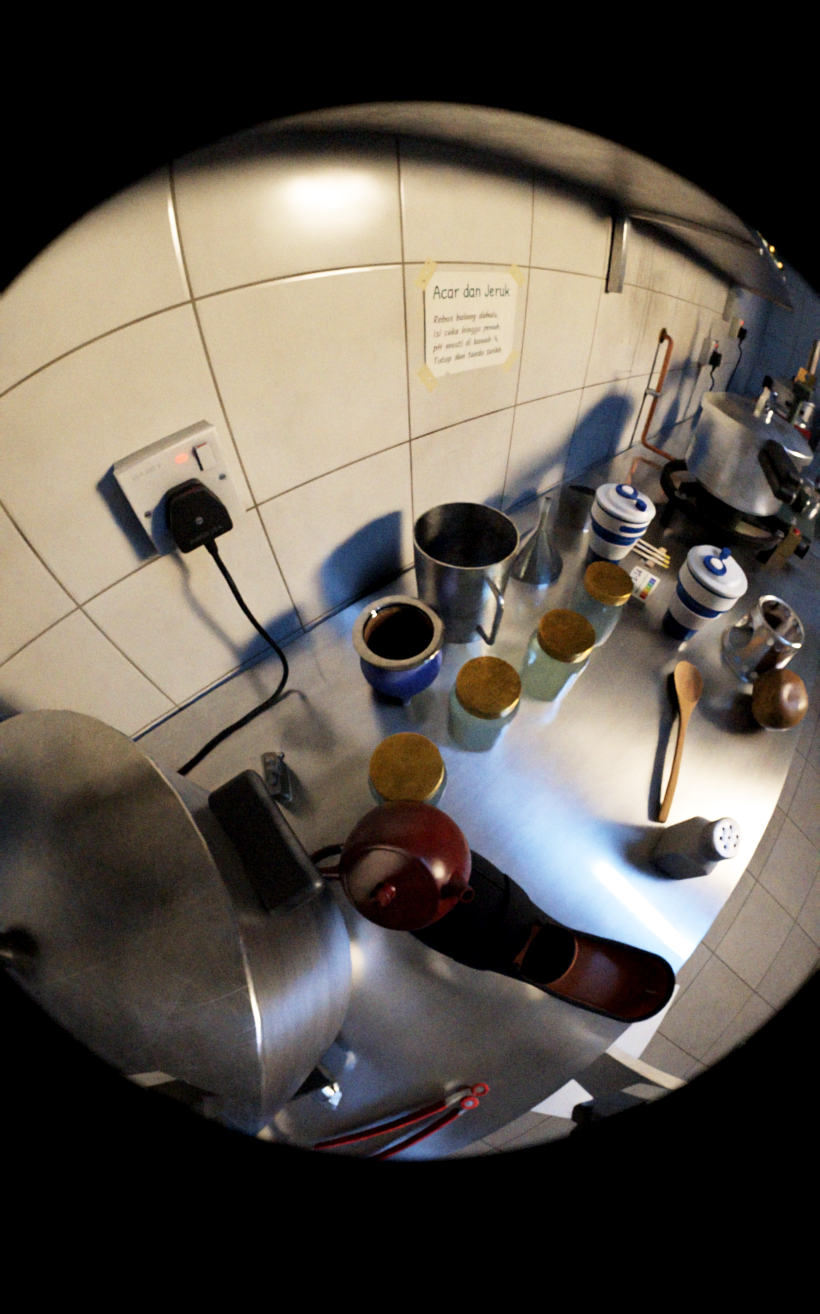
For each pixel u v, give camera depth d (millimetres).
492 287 339
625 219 319
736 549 606
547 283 375
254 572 408
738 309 804
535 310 399
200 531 277
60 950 90
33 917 95
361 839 240
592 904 300
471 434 488
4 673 253
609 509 470
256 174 144
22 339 128
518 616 518
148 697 405
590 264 383
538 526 520
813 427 858
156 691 409
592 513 512
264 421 307
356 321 292
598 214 316
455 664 474
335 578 501
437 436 453
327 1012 175
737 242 217
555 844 340
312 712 440
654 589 535
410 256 269
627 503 469
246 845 171
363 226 225
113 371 197
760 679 396
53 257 100
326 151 150
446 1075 205
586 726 416
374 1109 179
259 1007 100
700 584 395
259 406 295
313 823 362
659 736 400
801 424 560
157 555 317
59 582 260
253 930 132
